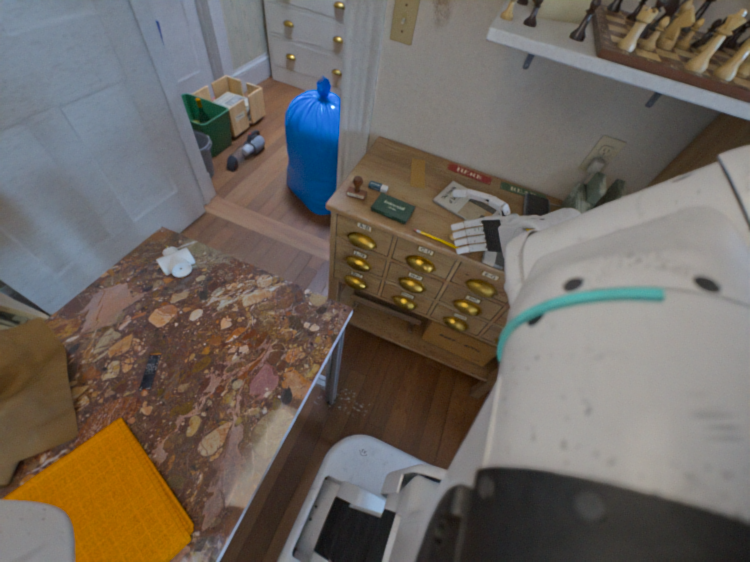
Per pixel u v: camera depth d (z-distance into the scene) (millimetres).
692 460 76
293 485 1231
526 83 905
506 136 1028
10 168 1059
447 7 846
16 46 952
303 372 691
